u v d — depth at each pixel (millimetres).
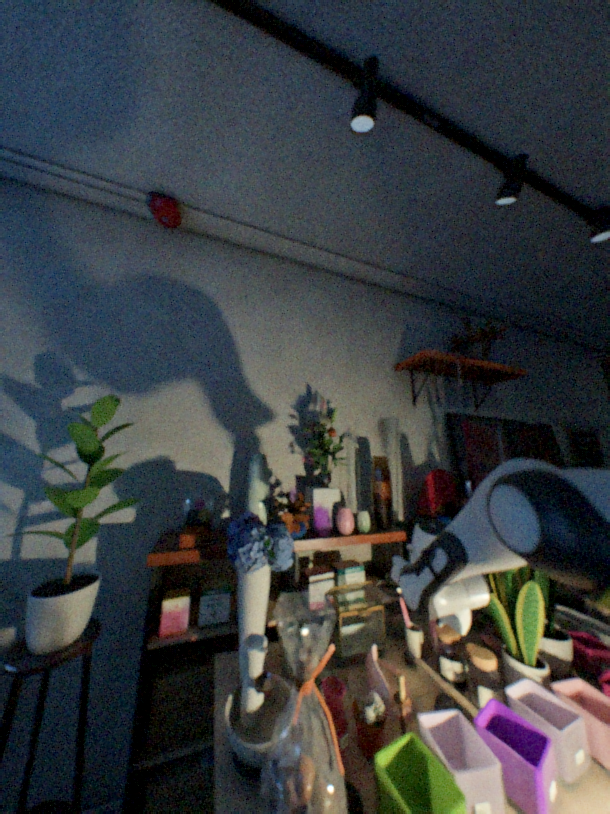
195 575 1164
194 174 1219
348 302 1817
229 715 624
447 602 477
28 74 904
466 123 1014
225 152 1128
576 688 688
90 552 1070
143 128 1050
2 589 961
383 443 1682
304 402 1545
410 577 507
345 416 1624
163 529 1174
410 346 1939
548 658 827
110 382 1218
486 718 604
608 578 194
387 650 927
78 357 1193
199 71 891
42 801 890
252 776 542
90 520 936
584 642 911
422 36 807
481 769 487
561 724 625
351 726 658
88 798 929
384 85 902
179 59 864
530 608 735
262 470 1207
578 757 556
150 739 838
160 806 807
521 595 755
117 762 973
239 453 1357
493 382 1939
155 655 1045
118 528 1118
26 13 778
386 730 650
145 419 1237
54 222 1271
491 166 1159
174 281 1419
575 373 2677
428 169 1177
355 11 764
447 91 927
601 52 830
